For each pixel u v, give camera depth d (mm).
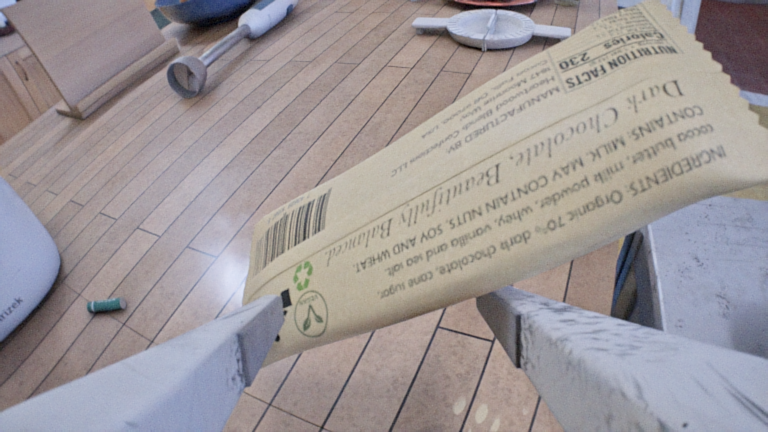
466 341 311
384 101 564
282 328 126
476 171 98
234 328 86
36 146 658
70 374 316
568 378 61
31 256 361
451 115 118
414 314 103
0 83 1982
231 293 368
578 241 81
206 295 369
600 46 94
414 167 115
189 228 435
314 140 519
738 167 65
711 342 240
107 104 718
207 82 694
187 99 659
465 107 115
